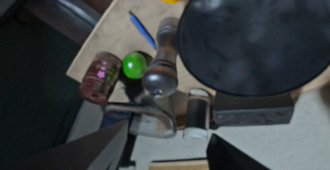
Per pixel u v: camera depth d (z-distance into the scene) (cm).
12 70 97.9
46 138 101.4
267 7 17.3
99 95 39.3
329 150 24.1
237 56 15.6
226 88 13.6
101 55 41.0
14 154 83.9
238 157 5.5
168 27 29.5
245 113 27.1
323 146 25.6
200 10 17.2
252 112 26.6
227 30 17.8
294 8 13.1
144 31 34.0
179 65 41.4
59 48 126.3
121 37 37.4
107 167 5.6
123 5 30.8
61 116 112.7
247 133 41.2
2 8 90.9
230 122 29.8
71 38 135.6
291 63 12.3
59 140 103.4
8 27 101.1
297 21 12.6
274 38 14.8
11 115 90.2
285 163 30.5
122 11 31.9
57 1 135.7
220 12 19.5
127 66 37.4
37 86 107.5
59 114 112.2
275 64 13.5
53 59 120.7
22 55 105.3
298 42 12.2
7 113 88.6
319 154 25.5
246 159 5.4
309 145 28.2
